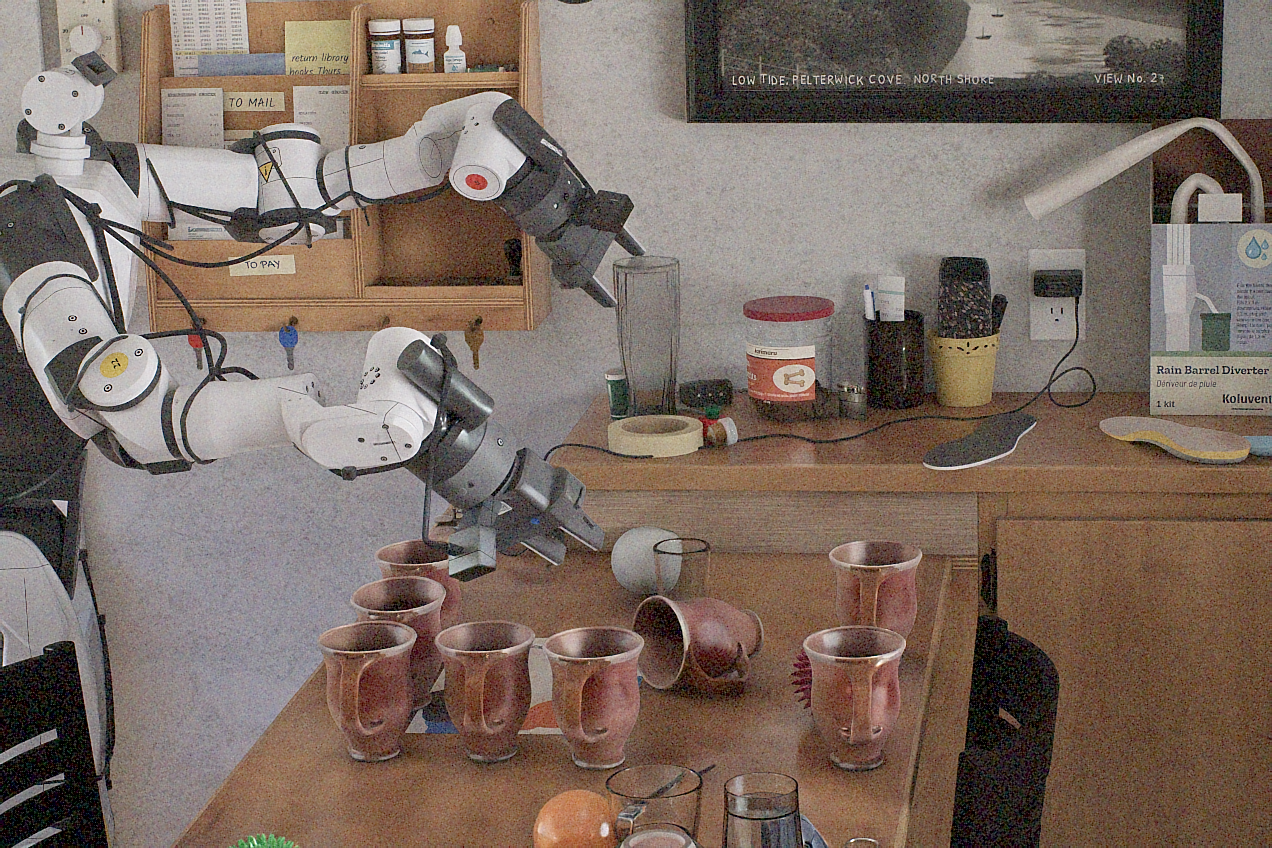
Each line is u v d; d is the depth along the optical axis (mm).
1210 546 3216
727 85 3505
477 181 3270
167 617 3839
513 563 3318
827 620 3063
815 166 3560
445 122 3342
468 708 2607
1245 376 3410
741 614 2889
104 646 3297
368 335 3702
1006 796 2552
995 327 3520
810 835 2325
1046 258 3538
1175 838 3303
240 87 3606
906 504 3279
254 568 3803
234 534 3796
